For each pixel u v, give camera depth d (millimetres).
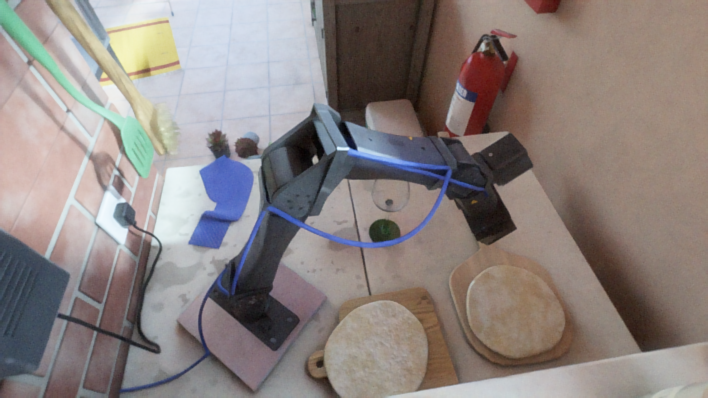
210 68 2726
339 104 2207
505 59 1054
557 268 771
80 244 580
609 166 849
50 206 526
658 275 758
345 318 682
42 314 385
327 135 418
